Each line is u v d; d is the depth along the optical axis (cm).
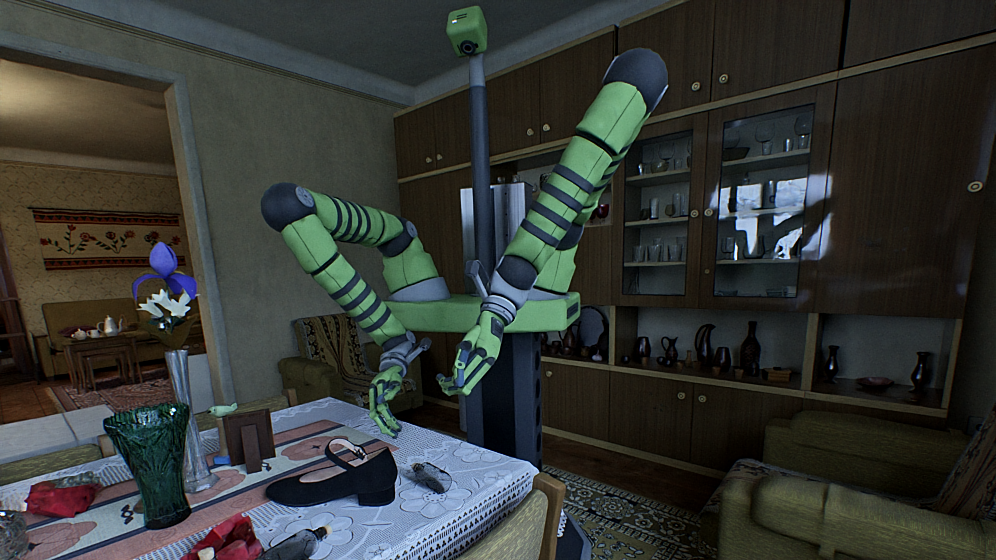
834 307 185.9
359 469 75.6
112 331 468.8
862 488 157.3
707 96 203.4
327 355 339.5
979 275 197.3
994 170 189.3
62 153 564.4
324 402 138.0
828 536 110.5
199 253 295.0
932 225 163.0
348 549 65.7
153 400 414.8
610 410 264.3
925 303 167.7
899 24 159.3
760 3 185.0
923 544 99.1
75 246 584.8
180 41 275.3
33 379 525.8
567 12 289.5
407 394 322.0
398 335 102.9
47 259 566.3
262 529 71.6
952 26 150.8
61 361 516.8
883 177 169.4
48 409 402.0
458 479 85.7
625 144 82.0
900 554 101.9
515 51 331.8
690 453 238.3
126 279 627.9
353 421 120.3
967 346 203.4
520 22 299.3
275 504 79.4
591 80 237.9
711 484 224.9
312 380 289.5
